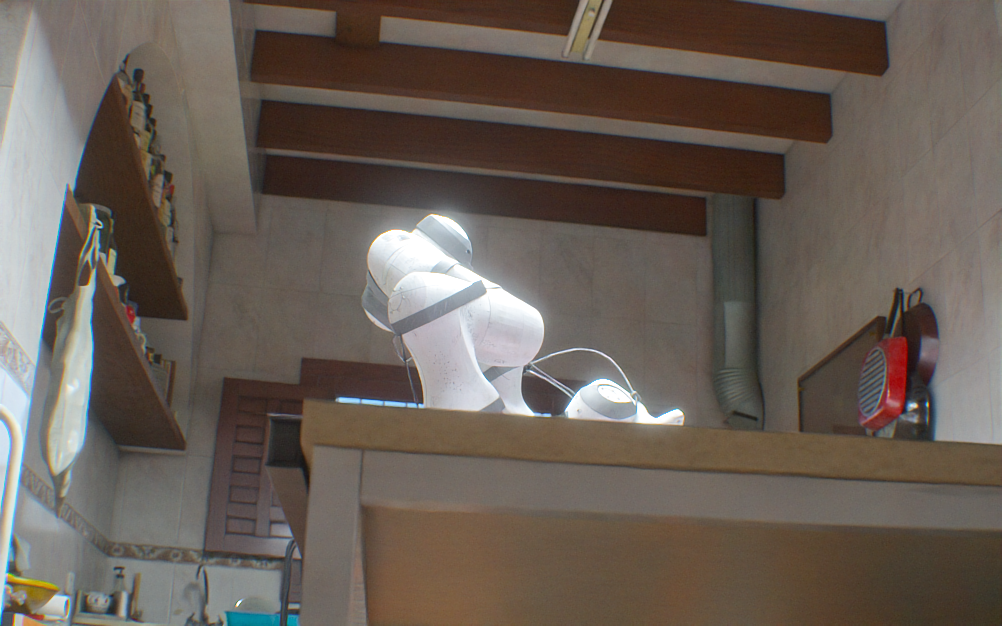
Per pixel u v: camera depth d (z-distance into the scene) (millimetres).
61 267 3303
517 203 6078
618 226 6126
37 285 2698
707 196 6195
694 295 6092
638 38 4501
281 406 5555
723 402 5787
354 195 5971
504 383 2187
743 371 5772
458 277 1969
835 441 1059
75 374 2953
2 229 2387
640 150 5642
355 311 5823
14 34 2399
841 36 4601
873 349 4129
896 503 1058
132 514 5386
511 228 6065
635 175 5599
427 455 1027
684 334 6021
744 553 1473
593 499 1031
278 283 5812
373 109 5518
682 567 1601
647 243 6143
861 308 4690
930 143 4193
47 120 2647
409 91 4943
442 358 1821
